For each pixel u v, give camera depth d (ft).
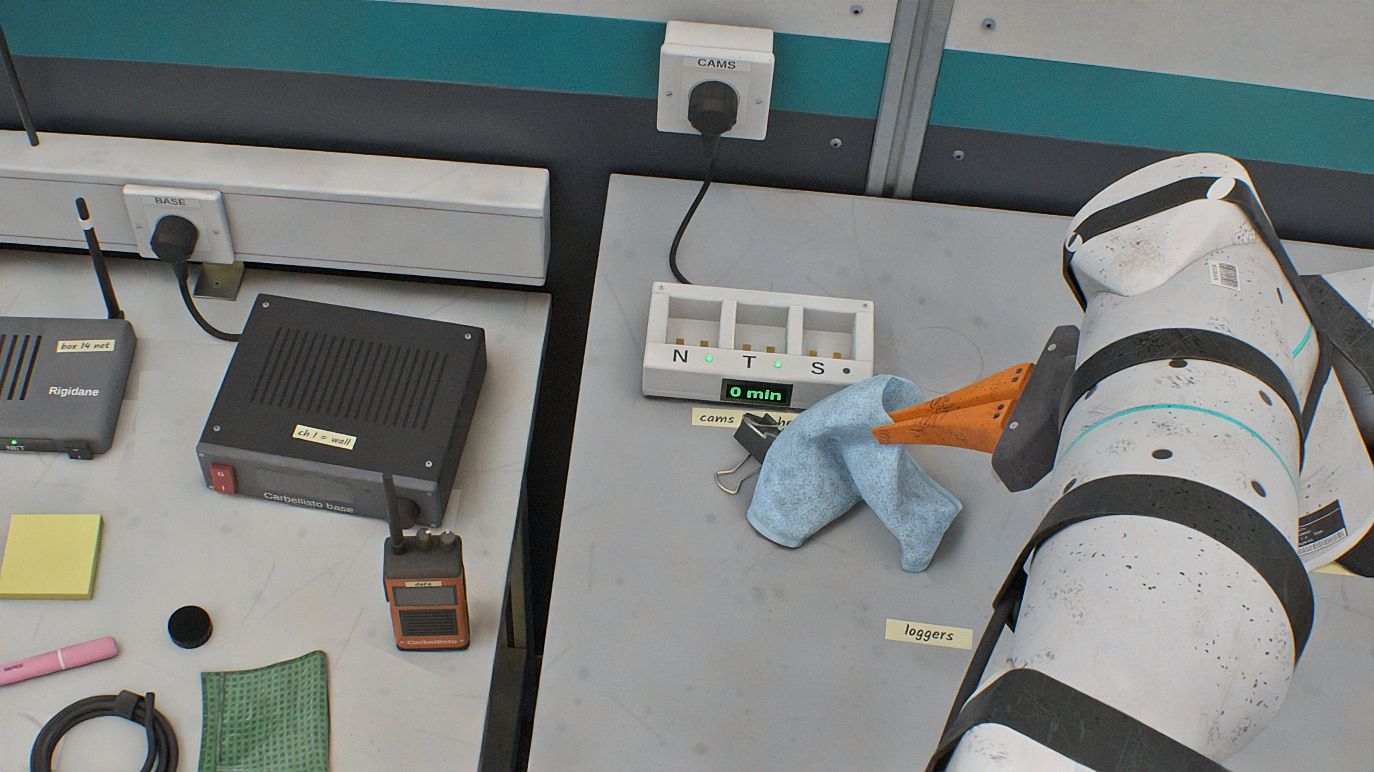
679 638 3.876
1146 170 2.836
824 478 3.980
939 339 4.430
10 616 4.395
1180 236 2.584
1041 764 1.746
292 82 4.557
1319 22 4.124
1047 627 1.977
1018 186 4.676
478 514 4.667
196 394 4.854
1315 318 2.772
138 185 4.649
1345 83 4.273
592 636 3.867
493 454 4.786
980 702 1.864
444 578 4.127
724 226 4.623
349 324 4.770
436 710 4.313
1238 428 2.205
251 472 4.536
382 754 4.233
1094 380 2.390
